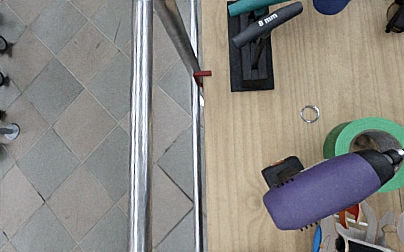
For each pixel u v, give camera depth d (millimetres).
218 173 446
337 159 250
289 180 258
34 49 1485
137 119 290
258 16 327
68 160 1338
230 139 451
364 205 373
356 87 426
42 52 1471
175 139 1250
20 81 1469
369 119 370
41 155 1371
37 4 1531
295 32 459
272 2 293
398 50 423
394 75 418
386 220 332
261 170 434
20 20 1536
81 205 1286
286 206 237
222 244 427
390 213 328
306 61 447
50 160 1357
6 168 1399
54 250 1276
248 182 434
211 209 439
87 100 1371
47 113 1404
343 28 444
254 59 364
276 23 260
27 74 1467
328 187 232
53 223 1299
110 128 1321
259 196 428
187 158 1224
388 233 386
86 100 1372
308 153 424
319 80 438
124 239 1221
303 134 430
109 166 1291
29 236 1313
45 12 1510
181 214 1190
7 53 1516
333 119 425
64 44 1452
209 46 485
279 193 248
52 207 1314
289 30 461
